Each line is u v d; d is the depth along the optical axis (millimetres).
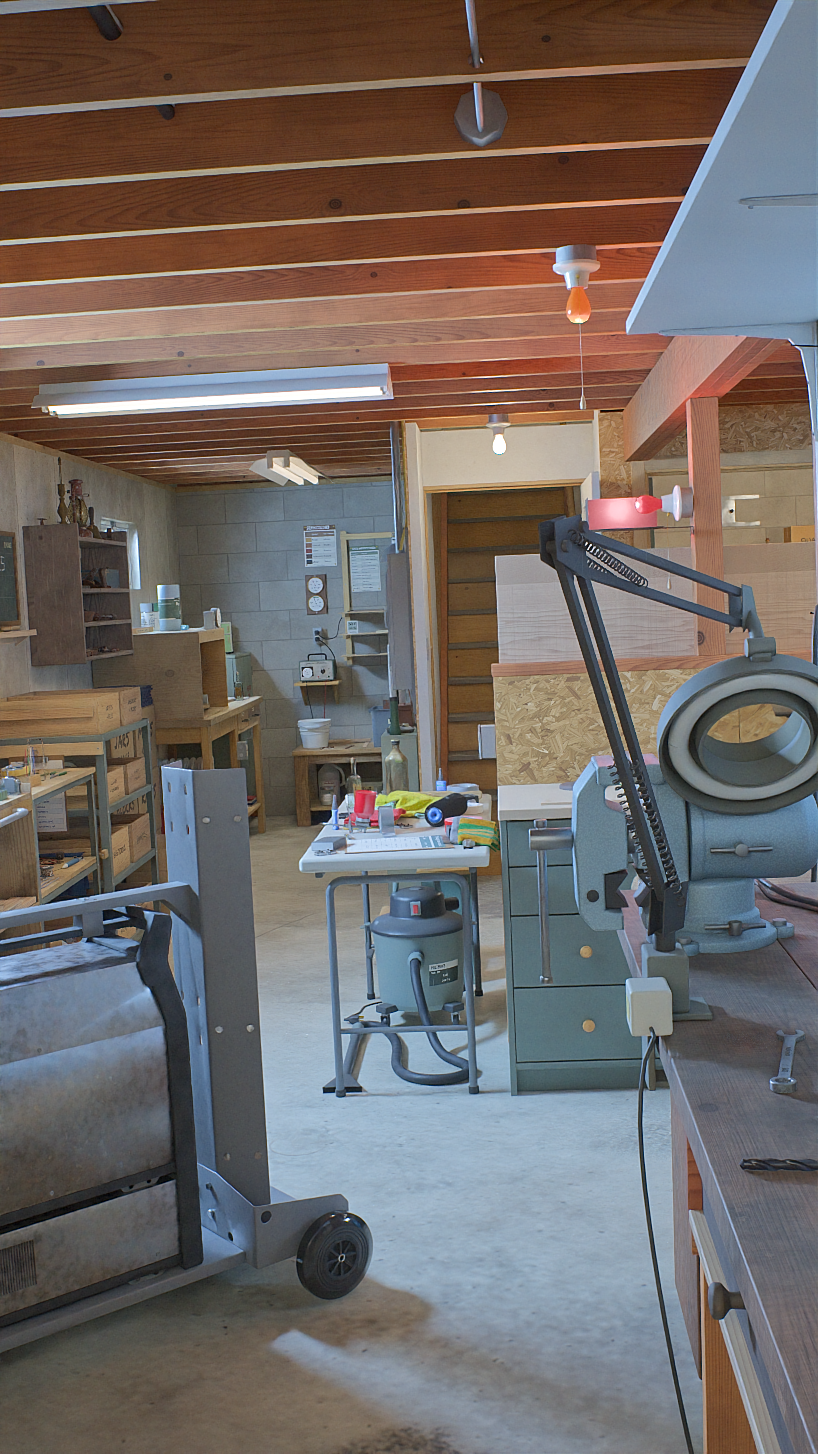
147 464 8437
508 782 4694
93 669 7726
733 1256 1019
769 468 6838
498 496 9721
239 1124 3083
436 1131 4020
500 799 4380
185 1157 2929
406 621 7025
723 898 1805
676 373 4769
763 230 1677
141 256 3514
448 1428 2563
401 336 4692
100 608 7583
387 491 9850
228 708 8423
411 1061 4639
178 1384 2751
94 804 5799
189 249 3505
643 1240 3279
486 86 2646
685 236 1693
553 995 4237
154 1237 2899
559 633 4732
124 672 7717
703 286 1987
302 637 9976
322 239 3485
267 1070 4613
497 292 4265
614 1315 2942
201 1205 3155
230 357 5133
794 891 2113
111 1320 3015
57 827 5876
